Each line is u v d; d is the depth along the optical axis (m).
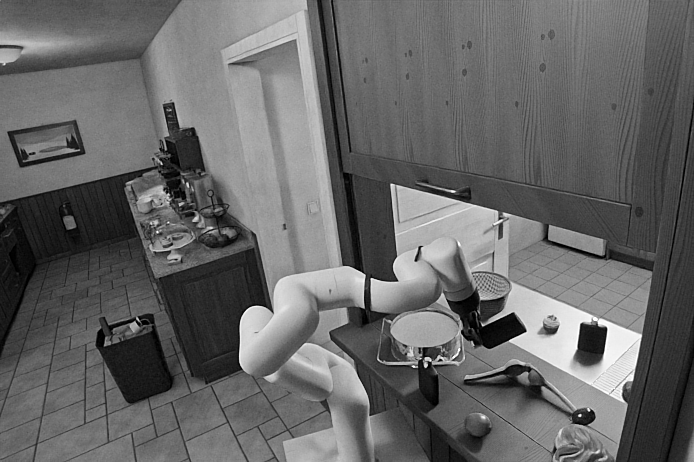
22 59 3.954
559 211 0.738
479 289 1.869
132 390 2.624
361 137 1.252
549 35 0.662
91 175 5.630
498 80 0.779
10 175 5.095
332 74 1.271
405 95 1.026
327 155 1.413
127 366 2.563
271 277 2.622
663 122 0.545
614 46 0.579
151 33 3.830
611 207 0.649
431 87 0.941
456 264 0.862
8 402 2.768
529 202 0.791
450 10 0.824
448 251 0.853
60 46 3.620
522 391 1.163
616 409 1.042
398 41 0.987
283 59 2.451
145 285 4.452
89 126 5.471
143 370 2.622
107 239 5.935
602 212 0.665
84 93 5.341
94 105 5.443
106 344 2.526
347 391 0.965
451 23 0.833
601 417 1.027
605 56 0.595
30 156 5.153
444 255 0.852
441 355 1.311
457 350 1.363
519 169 0.800
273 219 2.538
